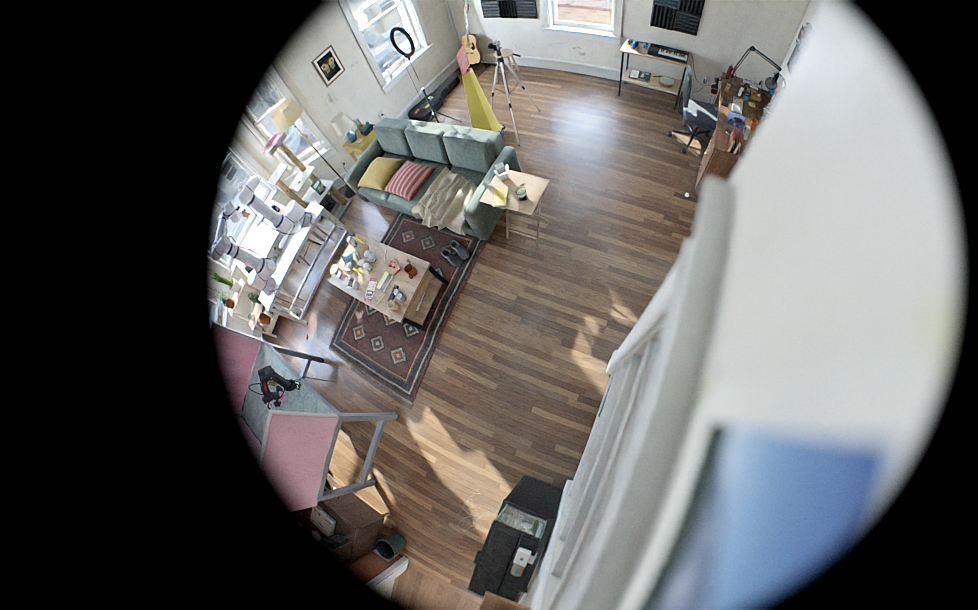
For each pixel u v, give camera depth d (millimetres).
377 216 3097
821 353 128
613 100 3766
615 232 2972
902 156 89
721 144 2476
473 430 2278
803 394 130
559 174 3255
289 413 1110
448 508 1999
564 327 2620
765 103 2762
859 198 123
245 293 2393
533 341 2574
